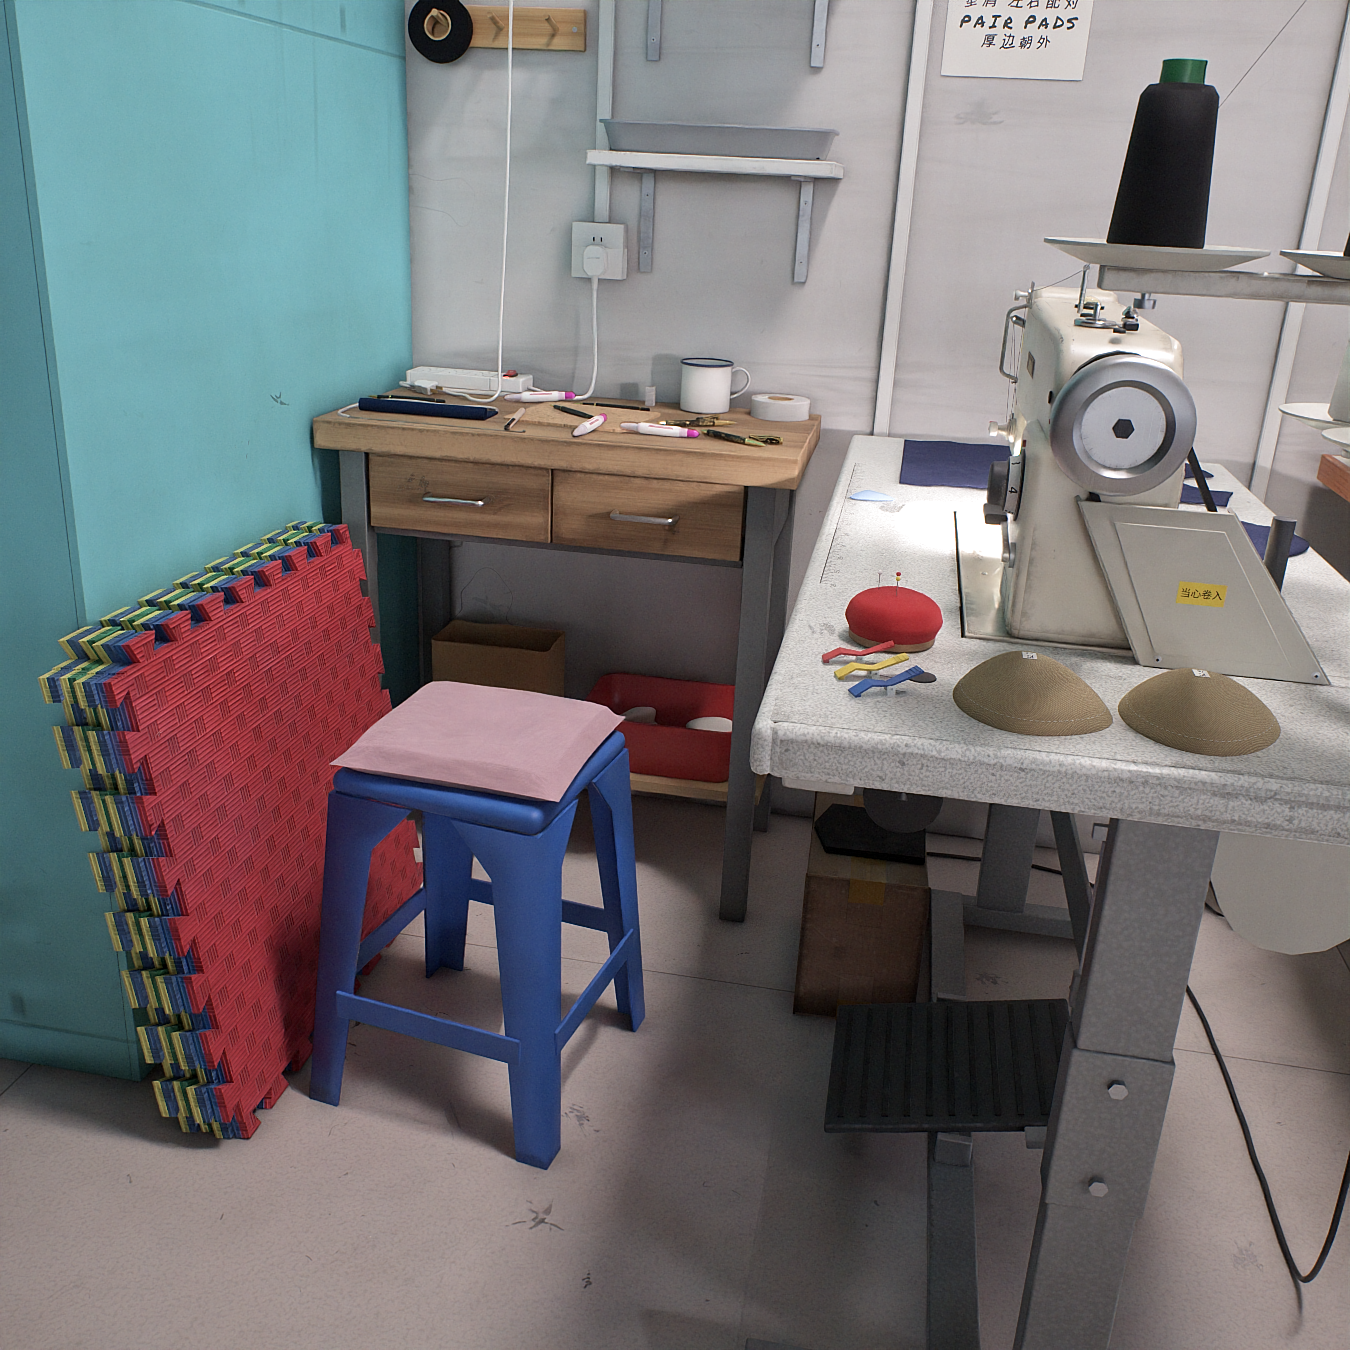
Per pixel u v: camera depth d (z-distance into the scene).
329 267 1.922
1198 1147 1.630
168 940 1.446
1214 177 1.954
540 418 1.967
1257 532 1.486
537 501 1.905
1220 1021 1.887
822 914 1.790
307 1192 1.486
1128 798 0.861
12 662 1.470
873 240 2.073
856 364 2.143
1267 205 1.954
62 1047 1.653
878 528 1.436
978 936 2.073
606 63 2.044
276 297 1.774
